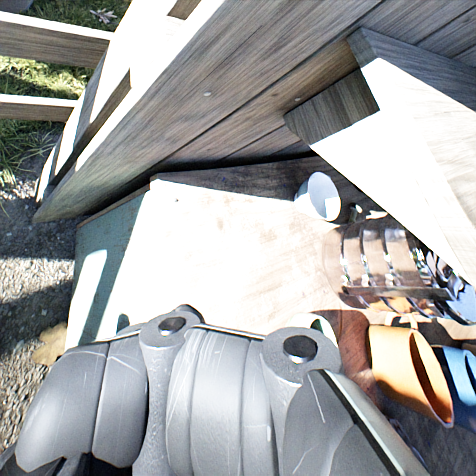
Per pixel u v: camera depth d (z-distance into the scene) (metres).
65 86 1.330
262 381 0.056
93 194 0.693
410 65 0.296
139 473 0.058
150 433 0.059
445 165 0.209
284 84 0.358
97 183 0.597
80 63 0.723
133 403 0.060
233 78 0.311
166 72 0.272
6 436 0.754
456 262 0.245
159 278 0.440
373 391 0.494
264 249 0.533
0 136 1.052
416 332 0.510
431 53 0.378
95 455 0.057
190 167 0.635
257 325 0.448
